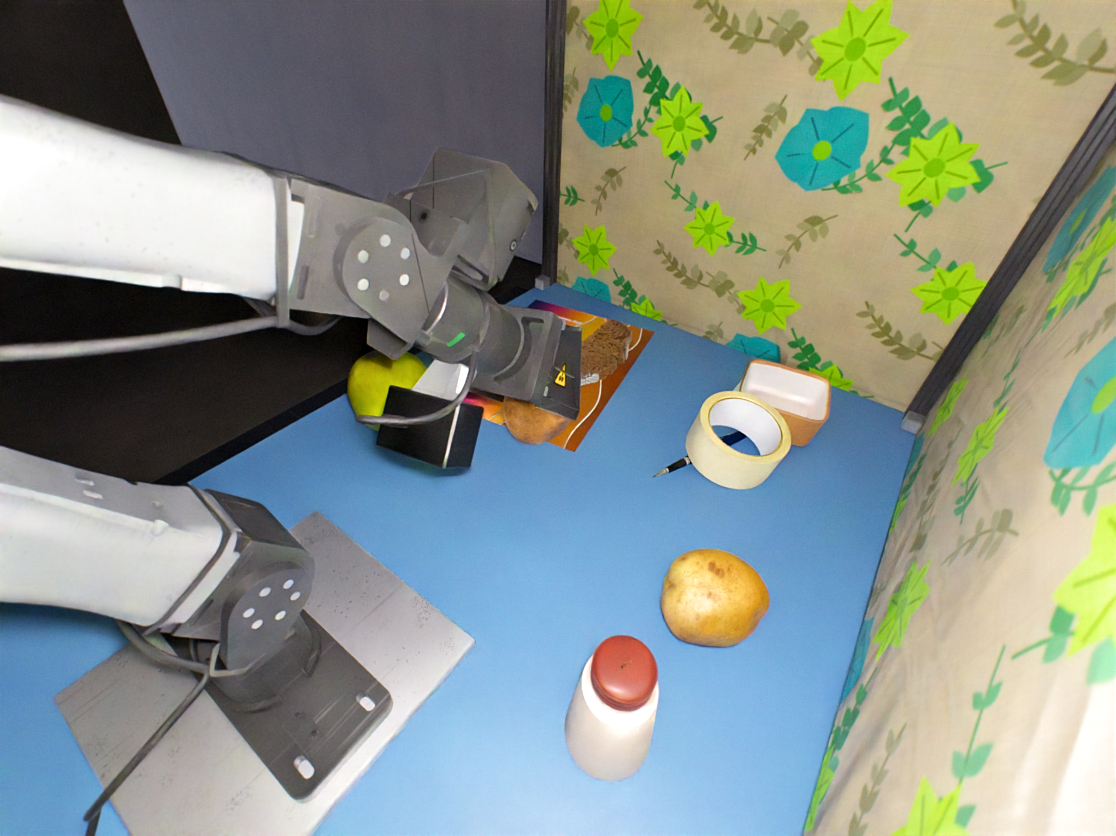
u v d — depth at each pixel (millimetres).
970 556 280
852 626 423
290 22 2847
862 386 660
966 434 406
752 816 323
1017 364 368
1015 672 188
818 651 406
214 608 274
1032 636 189
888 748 260
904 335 599
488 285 325
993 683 198
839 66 511
